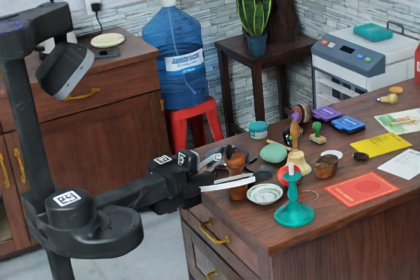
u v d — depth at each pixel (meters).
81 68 1.472
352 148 2.179
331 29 3.451
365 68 2.674
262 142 2.277
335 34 2.926
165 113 3.378
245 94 3.888
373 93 2.531
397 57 2.701
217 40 3.695
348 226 1.893
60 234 1.376
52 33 1.407
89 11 3.298
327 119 2.338
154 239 3.211
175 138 3.368
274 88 3.963
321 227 1.821
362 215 1.875
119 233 1.381
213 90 3.785
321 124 2.350
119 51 3.048
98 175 3.134
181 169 1.583
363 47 2.764
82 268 3.068
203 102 3.389
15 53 1.304
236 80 3.831
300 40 3.519
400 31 2.881
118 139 3.120
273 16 3.487
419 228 2.027
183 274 2.957
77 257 1.387
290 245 1.792
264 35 3.332
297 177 1.811
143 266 3.036
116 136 3.111
